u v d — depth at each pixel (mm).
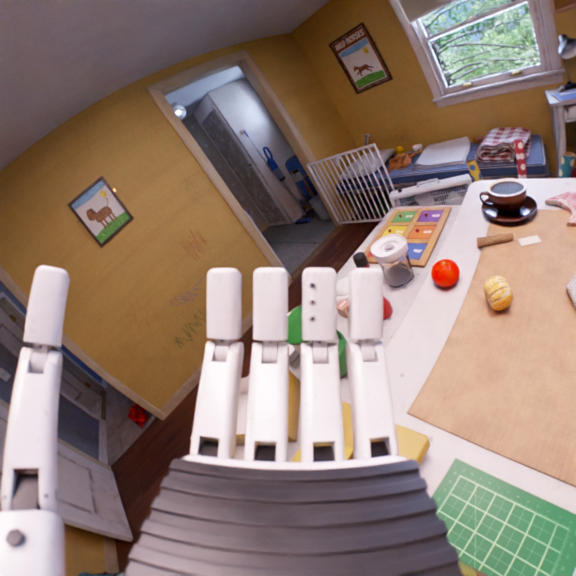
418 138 2032
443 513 200
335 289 103
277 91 1931
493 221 498
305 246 2760
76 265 1311
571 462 149
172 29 950
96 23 581
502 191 454
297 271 2441
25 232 1066
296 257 2674
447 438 270
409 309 480
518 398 241
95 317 1429
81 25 539
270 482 57
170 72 1384
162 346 1744
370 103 2070
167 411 1798
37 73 587
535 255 365
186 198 1692
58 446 1233
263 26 1482
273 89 1891
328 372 95
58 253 1225
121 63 967
